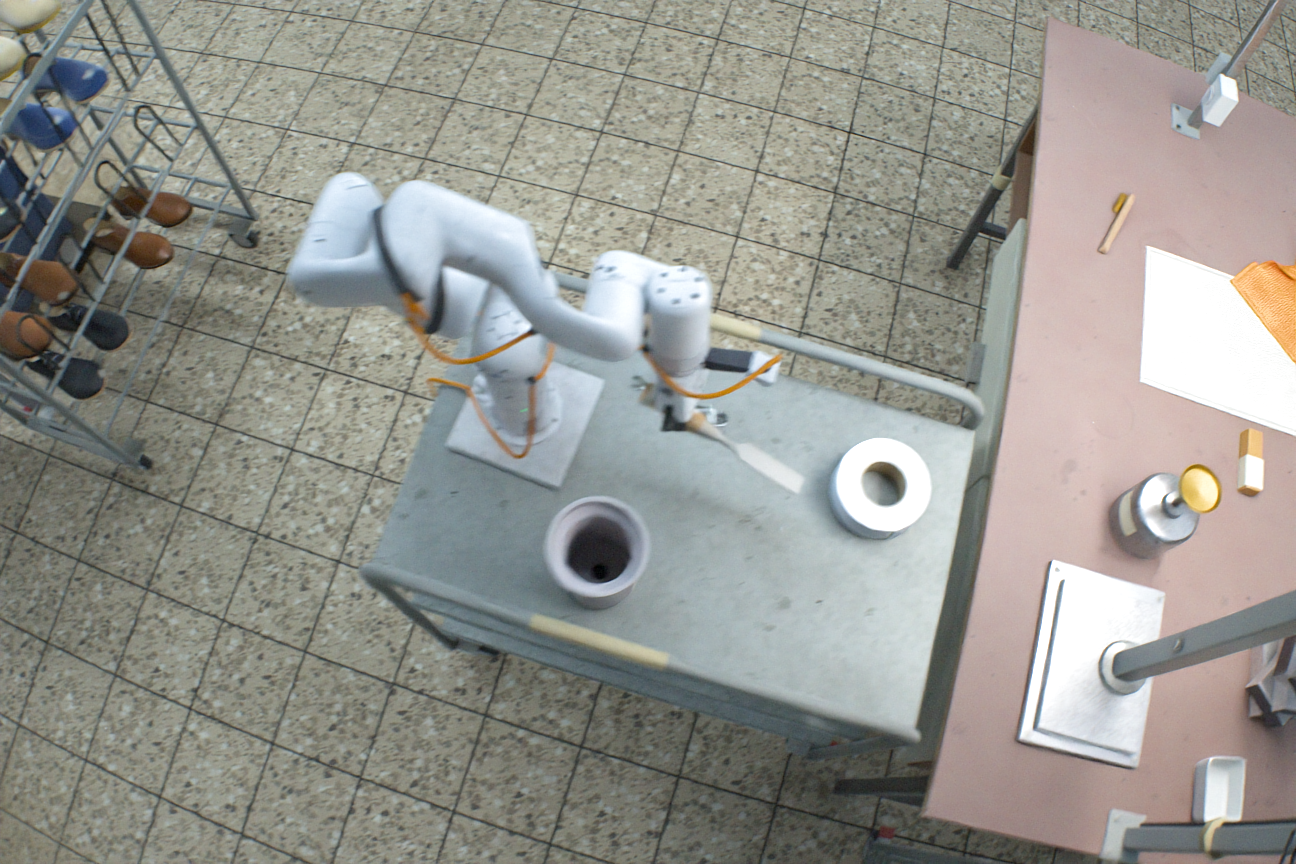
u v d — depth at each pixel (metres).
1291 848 0.894
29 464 2.518
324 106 2.942
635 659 1.372
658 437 1.592
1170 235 1.710
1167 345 1.622
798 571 1.515
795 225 2.782
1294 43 3.165
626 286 1.125
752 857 2.187
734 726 2.296
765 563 1.519
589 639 1.378
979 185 2.844
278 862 2.167
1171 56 3.080
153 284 2.718
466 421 1.581
